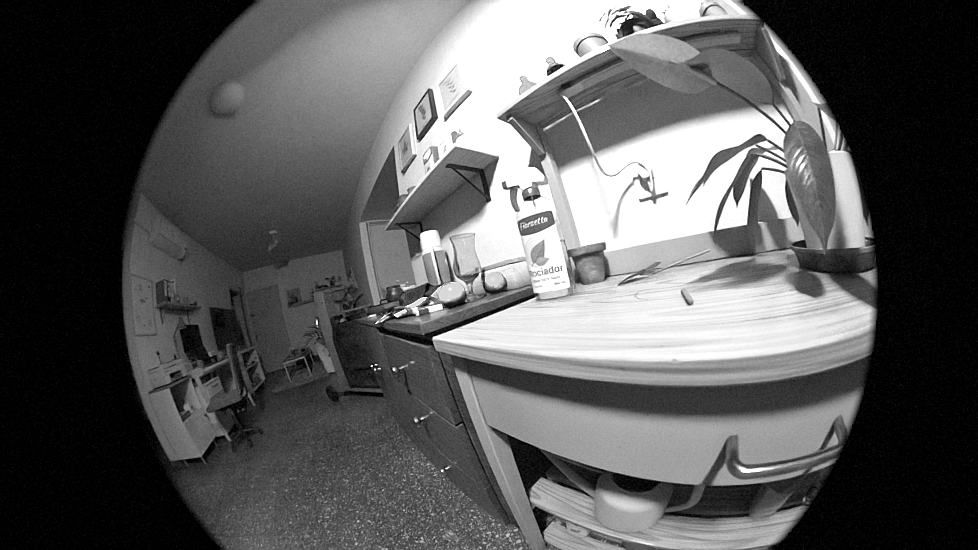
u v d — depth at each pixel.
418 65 0.891
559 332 0.185
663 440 0.104
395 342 0.469
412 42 0.704
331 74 0.671
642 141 0.354
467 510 0.565
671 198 0.352
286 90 0.544
